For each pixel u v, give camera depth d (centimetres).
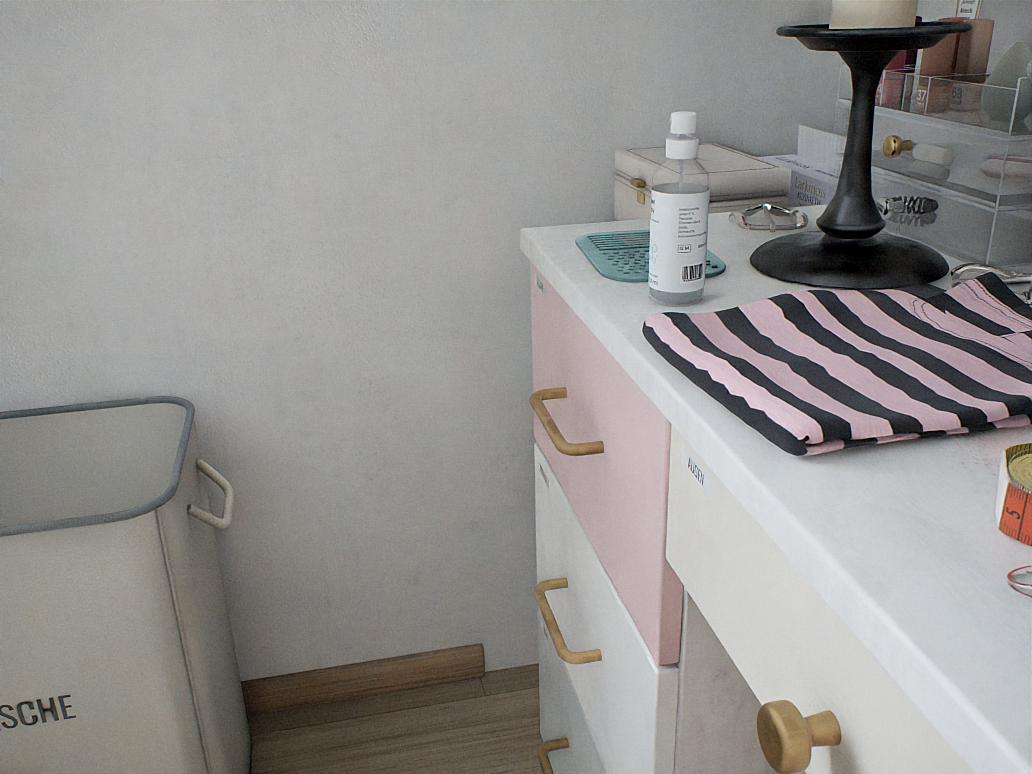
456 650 143.4
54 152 106.6
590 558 81.6
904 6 67.7
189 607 99.8
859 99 72.0
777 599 46.1
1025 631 34.5
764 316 62.3
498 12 110.8
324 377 123.5
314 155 112.6
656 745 69.2
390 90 111.6
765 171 98.9
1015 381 52.8
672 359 57.3
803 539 41.0
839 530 41.0
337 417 126.0
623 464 68.9
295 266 117.1
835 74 122.4
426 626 141.8
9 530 89.2
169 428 118.3
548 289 86.0
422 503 133.7
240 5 104.9
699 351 56.2
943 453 47.2
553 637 83.7
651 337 60.7
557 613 97.7
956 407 49.7
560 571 94.1
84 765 101.1
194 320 117.1
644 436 63.5
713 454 49.9
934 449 47.6
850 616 37.8
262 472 126.7
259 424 124.0
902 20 68.0
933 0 106.6
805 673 44.0
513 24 111.7
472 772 128.9
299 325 120.1
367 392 125.5
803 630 43.7
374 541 134.4
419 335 124.0
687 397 54.2
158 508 93.0
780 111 122.7
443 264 121.0
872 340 59.0
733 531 50.5
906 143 81.1
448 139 115.2
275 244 115.6
